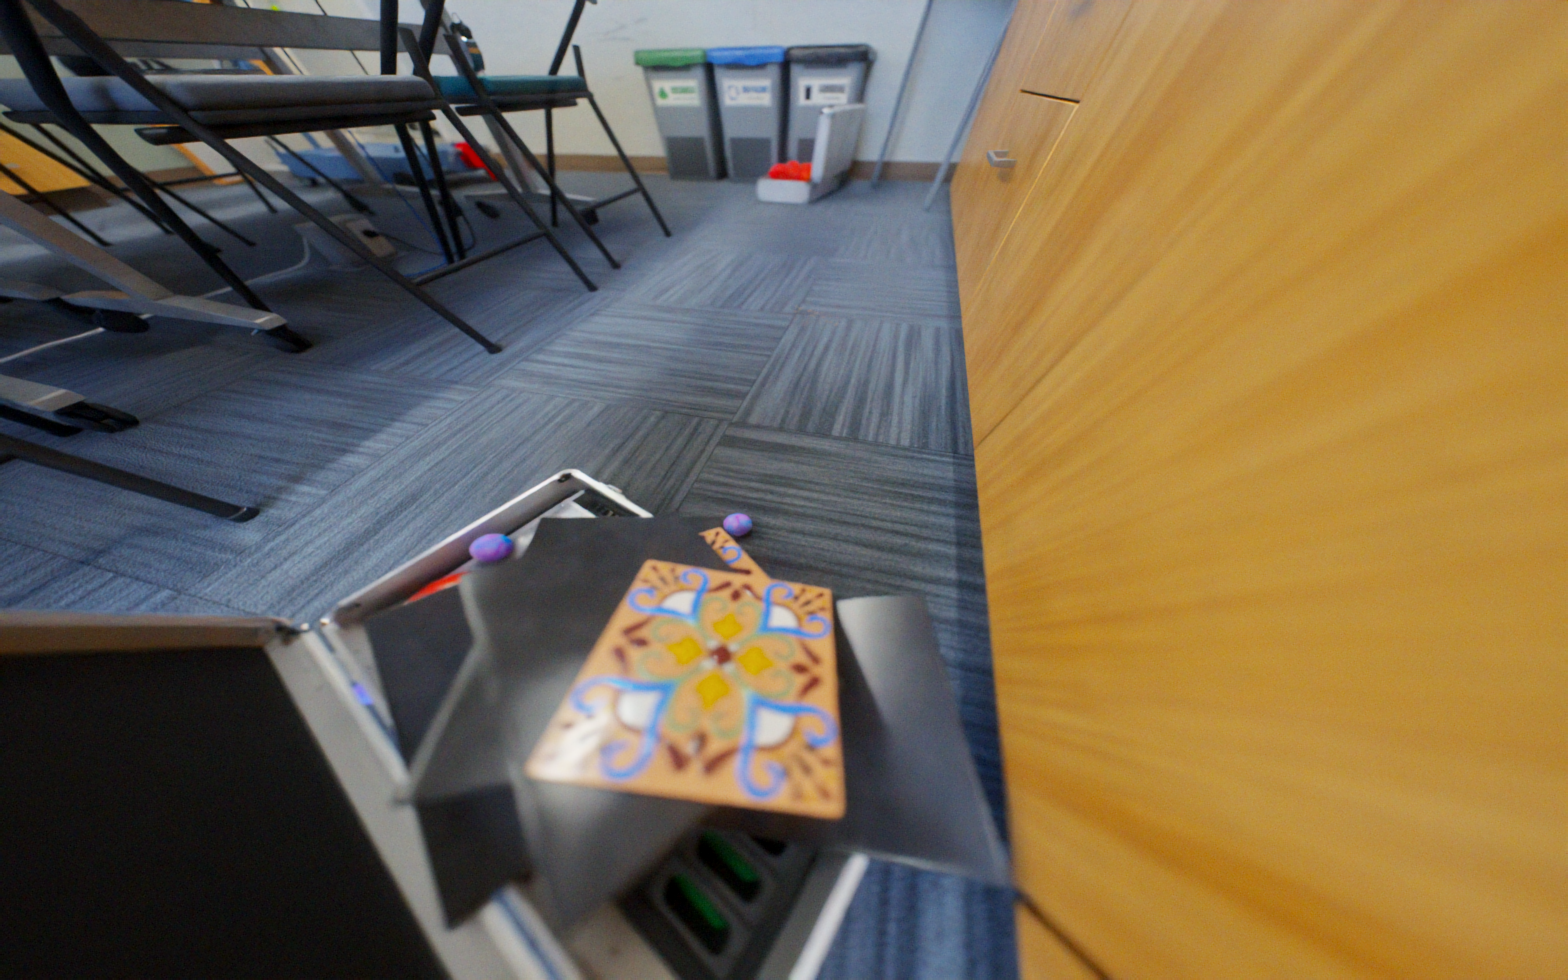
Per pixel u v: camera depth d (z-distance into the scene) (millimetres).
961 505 498
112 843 159
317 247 1104
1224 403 163
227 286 1068
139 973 136
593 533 337
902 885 265
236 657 268
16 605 415
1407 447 108
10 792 156
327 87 559
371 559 450
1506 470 91
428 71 672
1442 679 92
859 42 1630
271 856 184
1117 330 247
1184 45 259
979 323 562
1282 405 141
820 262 1155
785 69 1673
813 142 1820
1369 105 140
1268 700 122
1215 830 127
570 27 943
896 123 1838
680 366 746
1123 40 352
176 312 740
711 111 1828
